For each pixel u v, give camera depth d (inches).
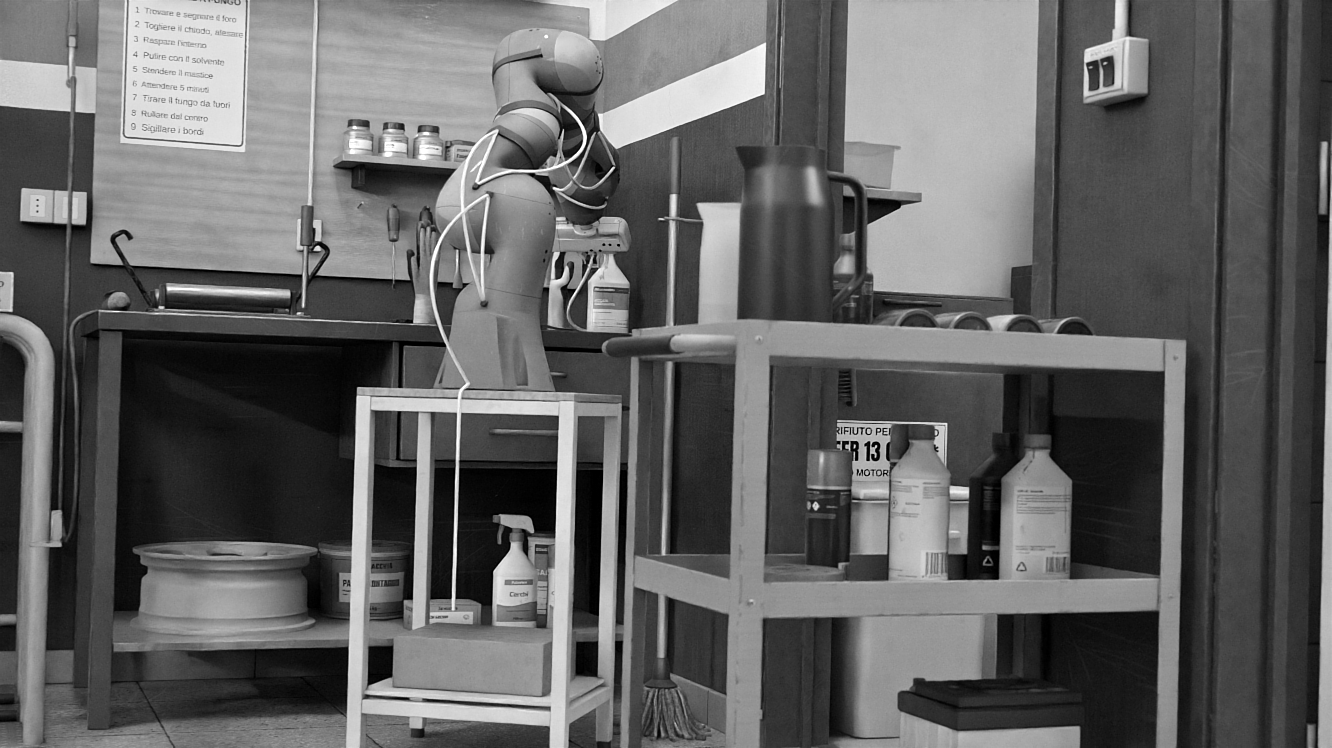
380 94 181.86
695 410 164.04
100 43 172.03
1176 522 95.25
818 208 90.50
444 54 184.28
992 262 208.50
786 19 148.60
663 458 153.73
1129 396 102.66
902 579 99.24
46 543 139.07
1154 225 100.98
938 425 177.09
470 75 185.27
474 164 140.75
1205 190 96.15
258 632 156.45
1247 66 95.48
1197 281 96.54
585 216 164.34
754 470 86.38
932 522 98.98
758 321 86.48
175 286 156.13
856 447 173.80
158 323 148.98
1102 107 106.02
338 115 180.30
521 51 147.74
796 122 148.90
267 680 176.06
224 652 176.11
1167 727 95.01
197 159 175.28
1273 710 95.29
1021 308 205.24
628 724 99.85
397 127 178.46
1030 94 210.43
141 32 173.39
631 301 180.91
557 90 148.95
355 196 180.90
